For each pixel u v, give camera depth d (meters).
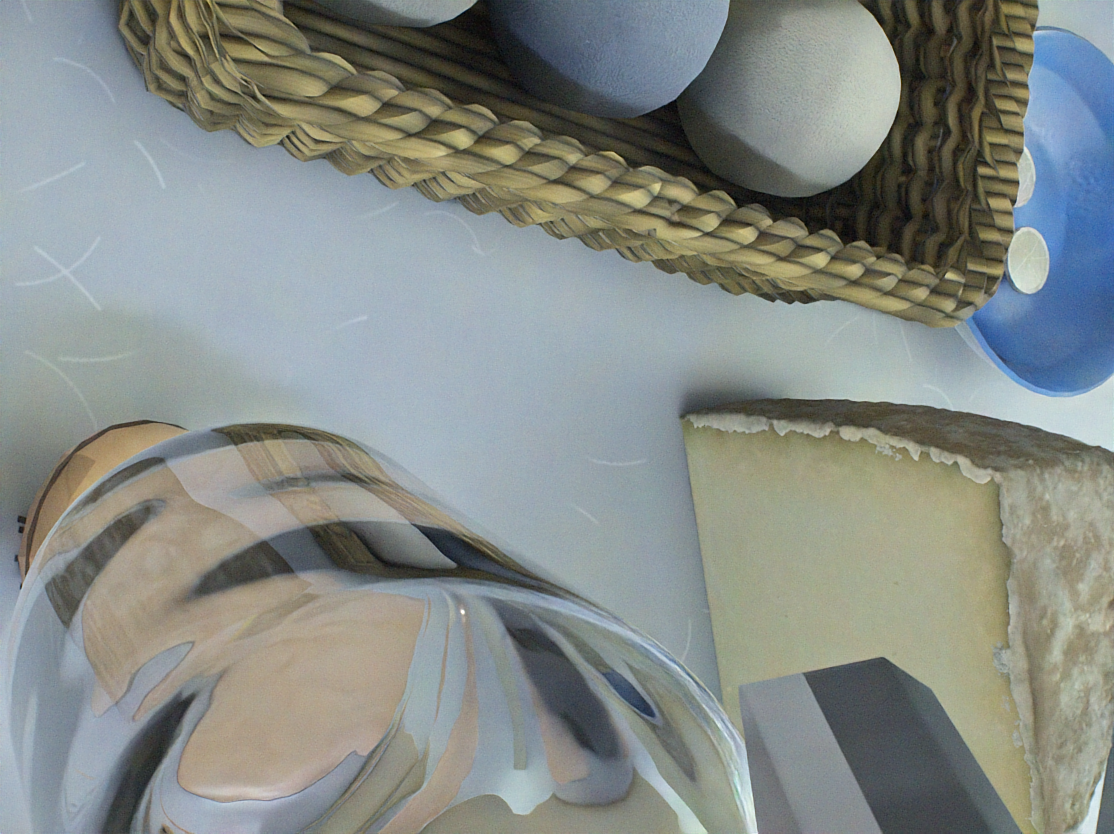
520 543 0.566
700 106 0.559
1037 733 0.520
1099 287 0.715
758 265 0.519
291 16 0.507
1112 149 0.713
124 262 0.487
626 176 0.483
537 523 0.570
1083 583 0.533
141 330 0.490
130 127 0.487
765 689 0.091
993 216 0.573
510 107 0.552
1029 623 0.516
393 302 0.538
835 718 0.087
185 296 0.498
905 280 0.547
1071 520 0.528
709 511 0.603
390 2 0.474
